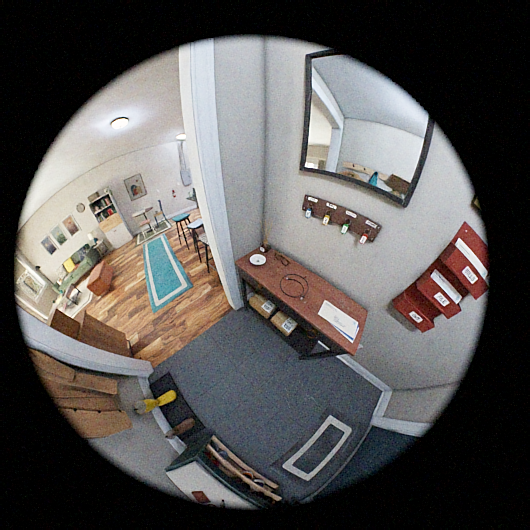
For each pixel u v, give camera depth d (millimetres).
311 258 709
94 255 1965
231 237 733
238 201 609
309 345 941
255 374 907
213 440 408
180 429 409
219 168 407
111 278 1659
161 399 568
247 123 324
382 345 485
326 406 601
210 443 371
